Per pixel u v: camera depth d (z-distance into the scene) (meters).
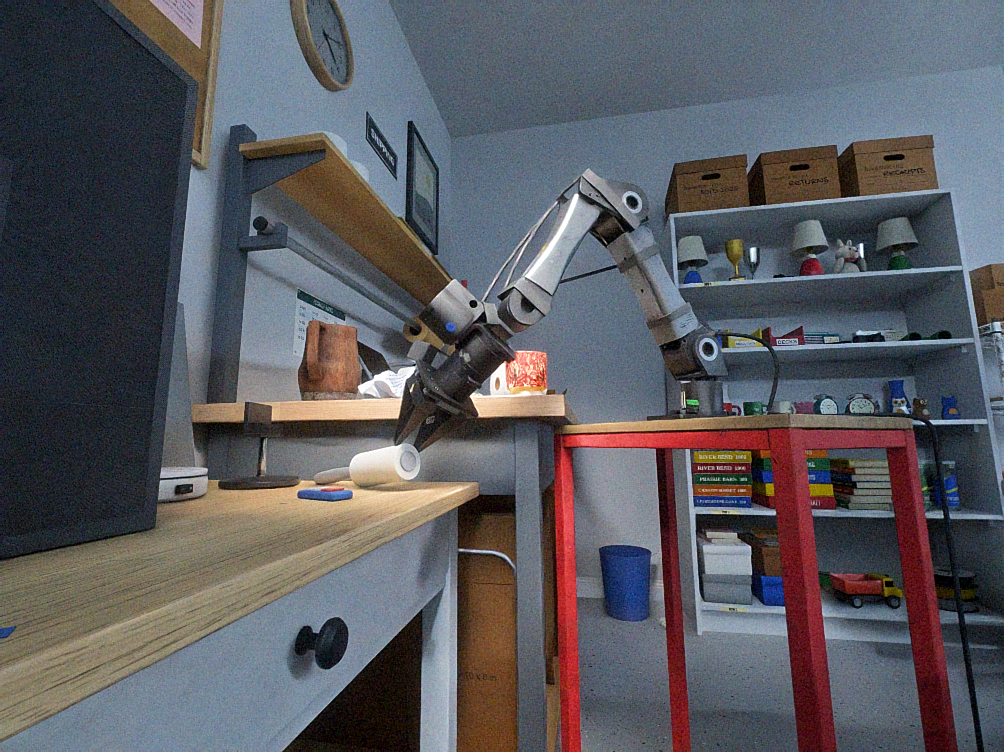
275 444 0.936
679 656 0.926
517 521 0.818
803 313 2.441
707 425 0.587
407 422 0.647
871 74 2.514
